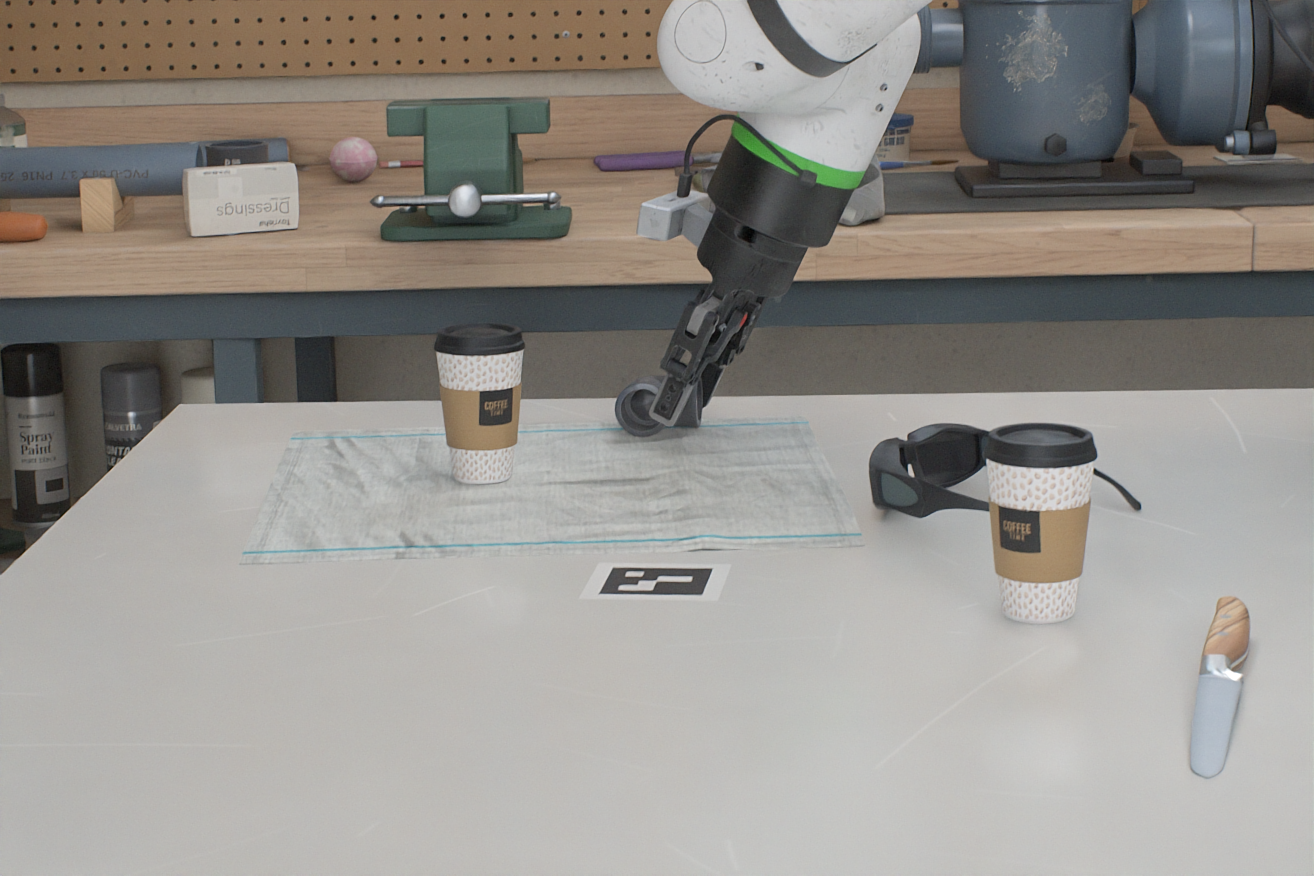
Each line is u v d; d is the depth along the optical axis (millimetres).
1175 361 3164
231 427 2166
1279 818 1260
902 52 1972
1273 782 1307
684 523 1823
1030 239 2472
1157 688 1454
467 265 2482
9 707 1468
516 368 1933
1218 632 1487
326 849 1249
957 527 1801
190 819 1292
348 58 3075
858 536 1780
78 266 2485
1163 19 2634
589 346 3167
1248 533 1768
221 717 1443
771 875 1205
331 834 1268
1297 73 2641
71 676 1521
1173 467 1955
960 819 1268
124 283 2488
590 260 2480
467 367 1917
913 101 3077
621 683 1485
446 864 1227
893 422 2127
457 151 2415
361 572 1724
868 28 1824
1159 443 2032
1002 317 2532
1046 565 1561
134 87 3110
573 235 2491
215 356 2552
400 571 1724
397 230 2471
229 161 2691
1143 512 1829
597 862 1225
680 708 1440
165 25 3070
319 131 3091
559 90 3106
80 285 2489
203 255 2482
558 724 1418
